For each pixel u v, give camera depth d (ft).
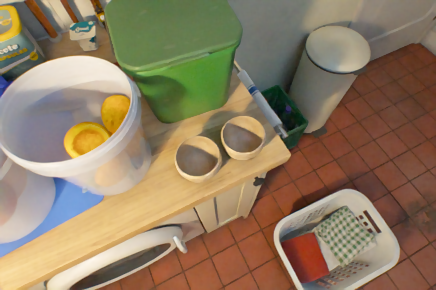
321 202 3.773
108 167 1.390
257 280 4.092
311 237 3.885
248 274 4.131
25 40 1.906
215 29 1.385
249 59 3.935
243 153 1.553
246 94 2.011
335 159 5.012
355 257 4.116
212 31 1.378
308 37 3.848
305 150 5.090
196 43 1.340
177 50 1.320
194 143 1.676
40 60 2.078
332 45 3.640
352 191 3.841
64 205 1.625
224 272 4.147
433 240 4.340
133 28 1.395
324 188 4.745
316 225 4.442
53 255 1.509
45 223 1.577
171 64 1.297
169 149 1.807
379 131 5.262
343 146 5.121
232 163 1.755
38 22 2.187
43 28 2.243
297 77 4.273
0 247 1.518
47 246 1.532
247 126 1.758
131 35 1.371
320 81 3.850
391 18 4.909
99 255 2.253
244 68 4.064
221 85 1.689
